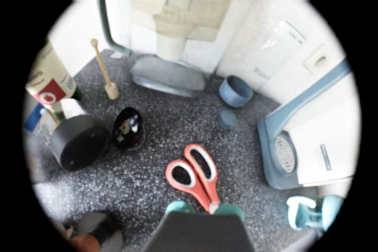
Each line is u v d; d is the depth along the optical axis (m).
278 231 0.142
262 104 0.310
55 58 0.080
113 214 0.104
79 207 0.092
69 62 0.281
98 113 0.158
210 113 0.226
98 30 0.202
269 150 0.197
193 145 0.170
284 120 0.180
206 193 0.152
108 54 0.229
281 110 0.191
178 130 0.188
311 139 0.181
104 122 0.155
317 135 0.168
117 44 0.165
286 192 0.189
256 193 0.172
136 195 0.125
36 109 0.305
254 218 0.148
